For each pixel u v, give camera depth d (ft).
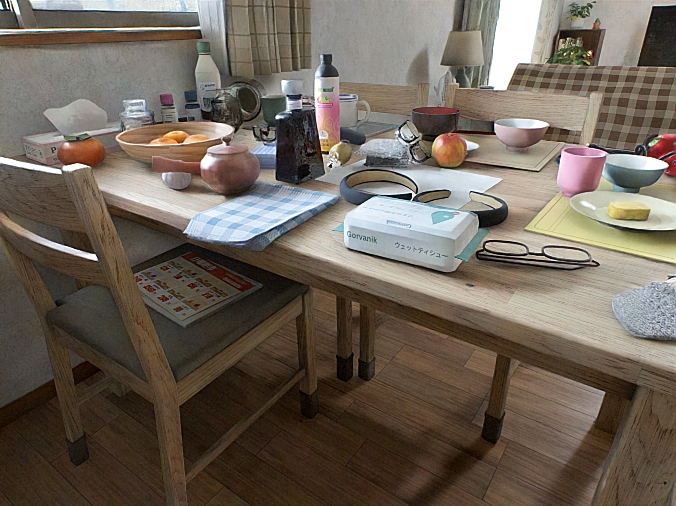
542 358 1.742
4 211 2.901
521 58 14.194
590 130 3.914
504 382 3.638
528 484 3.588
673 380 1.276
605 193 2.369
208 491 3.573
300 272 2.356
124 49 4.254
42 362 4.349
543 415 4.217
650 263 1.822
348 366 4.570
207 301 3.266
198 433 4.085
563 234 2.051
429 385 4.589
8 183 2.265
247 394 4.512
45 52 3.737
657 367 1.289
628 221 2.122
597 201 2.325
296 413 4.281
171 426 2.758
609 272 1.761
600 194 2.365
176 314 3.131
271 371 4.808
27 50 3.632
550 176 2.874
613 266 1.804
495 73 16.971
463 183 2.759
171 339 2.927
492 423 3.853
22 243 2.592
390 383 4.622
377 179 2.798
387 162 3.053
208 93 4.267
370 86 4.965
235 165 2.529
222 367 3.043
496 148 3.484
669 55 15.372
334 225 2.215
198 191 2.706
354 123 3.931
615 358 1.346
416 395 4.467
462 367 4.823
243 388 4.587
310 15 5.571
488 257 1.889
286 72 6.067
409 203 1.988
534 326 1.462
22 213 2.313
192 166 2.586
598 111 3.846
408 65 8.698
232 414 4.281
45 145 3.227
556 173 2.929
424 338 5.278
